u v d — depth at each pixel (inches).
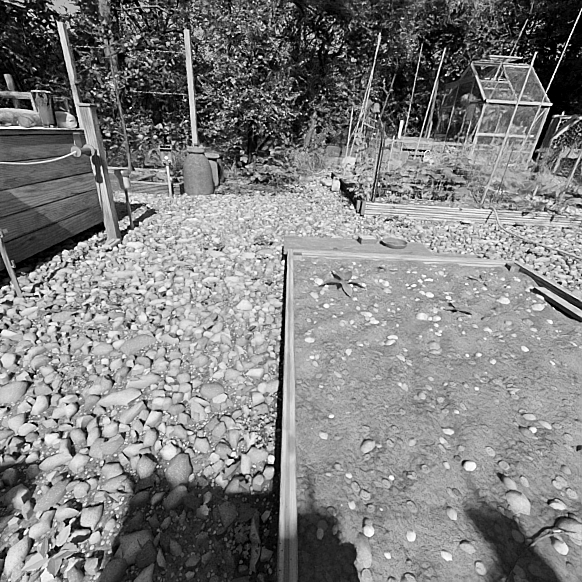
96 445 26.73
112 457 26.42
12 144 51.55
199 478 24.87
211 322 44.16
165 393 32.75
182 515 22.56
